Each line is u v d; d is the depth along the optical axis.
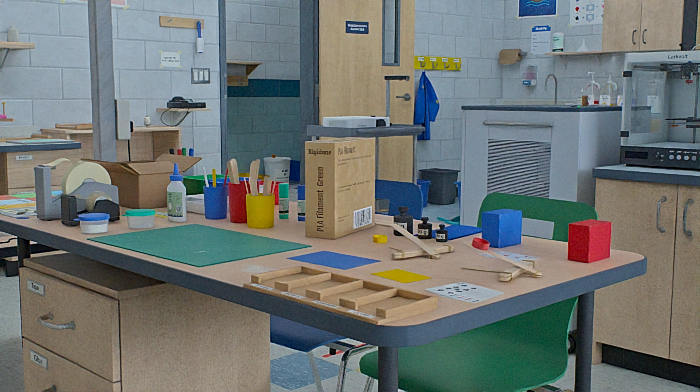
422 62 7.638
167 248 1.633
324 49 6.688
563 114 3.162
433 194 7.668
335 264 1.498
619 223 2.996
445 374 1.837
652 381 2.975
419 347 2.033
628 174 2.929
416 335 1.111
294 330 2.166
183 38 5.848
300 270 1.399
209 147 6.089
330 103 6.770
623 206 2.980
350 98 6.857
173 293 1.808
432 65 7.737
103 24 2.365
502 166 3.718
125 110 2.425
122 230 1.861
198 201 2.176
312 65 6.764
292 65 9.415
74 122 5.339
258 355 1.994
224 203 2.031
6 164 4.475
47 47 5.171
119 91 5.544
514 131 3.328
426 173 7.689
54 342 1.918
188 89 5.916
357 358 3.211
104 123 2.395
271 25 9.151
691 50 3.133
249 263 1.507
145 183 2.186
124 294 1.717
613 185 3.000
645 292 2.948
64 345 1.880
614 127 3.307
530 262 1.461
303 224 1.955
